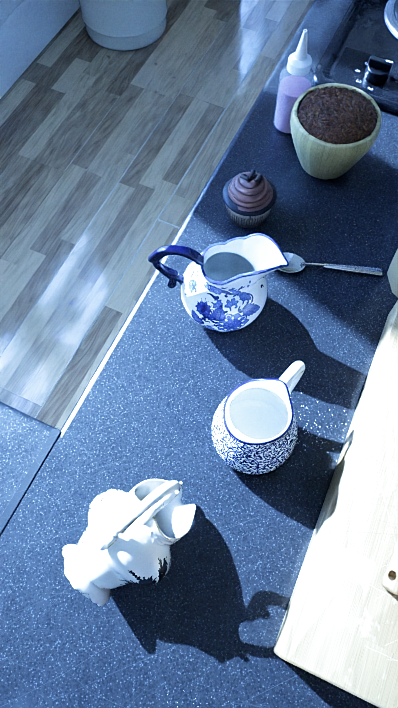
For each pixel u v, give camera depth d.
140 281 1.713
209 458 0.564
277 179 0.718
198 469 0.559
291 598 0.501
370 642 0.453
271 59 2.134
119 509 0.463
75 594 0.511
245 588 0.512
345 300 0.641
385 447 0.522
